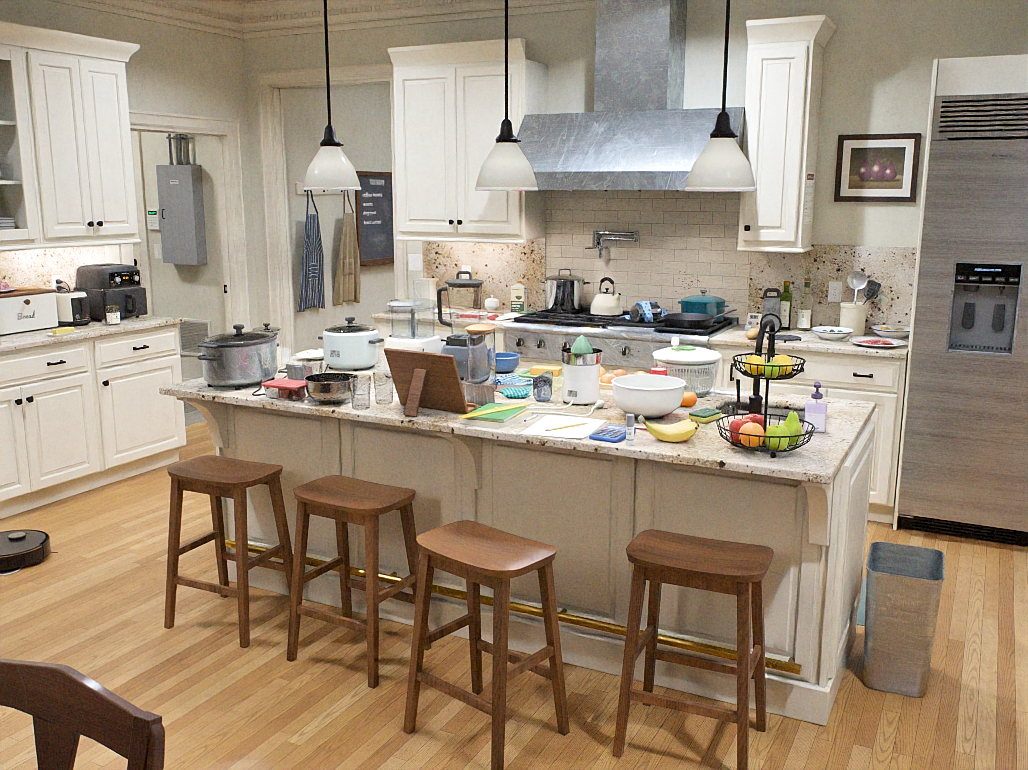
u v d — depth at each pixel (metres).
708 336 5.067
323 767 2.839
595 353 3.450
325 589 3.934
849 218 5.261
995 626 3.771
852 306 5.147
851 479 3.075
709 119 5.134
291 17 6.627
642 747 2.946
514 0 5.888
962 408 4.528
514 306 6.135
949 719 3.107
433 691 3.271
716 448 2.917
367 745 2.952
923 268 4.494
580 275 6.038
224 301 7.457
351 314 8.392
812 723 3.081
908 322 5.200
